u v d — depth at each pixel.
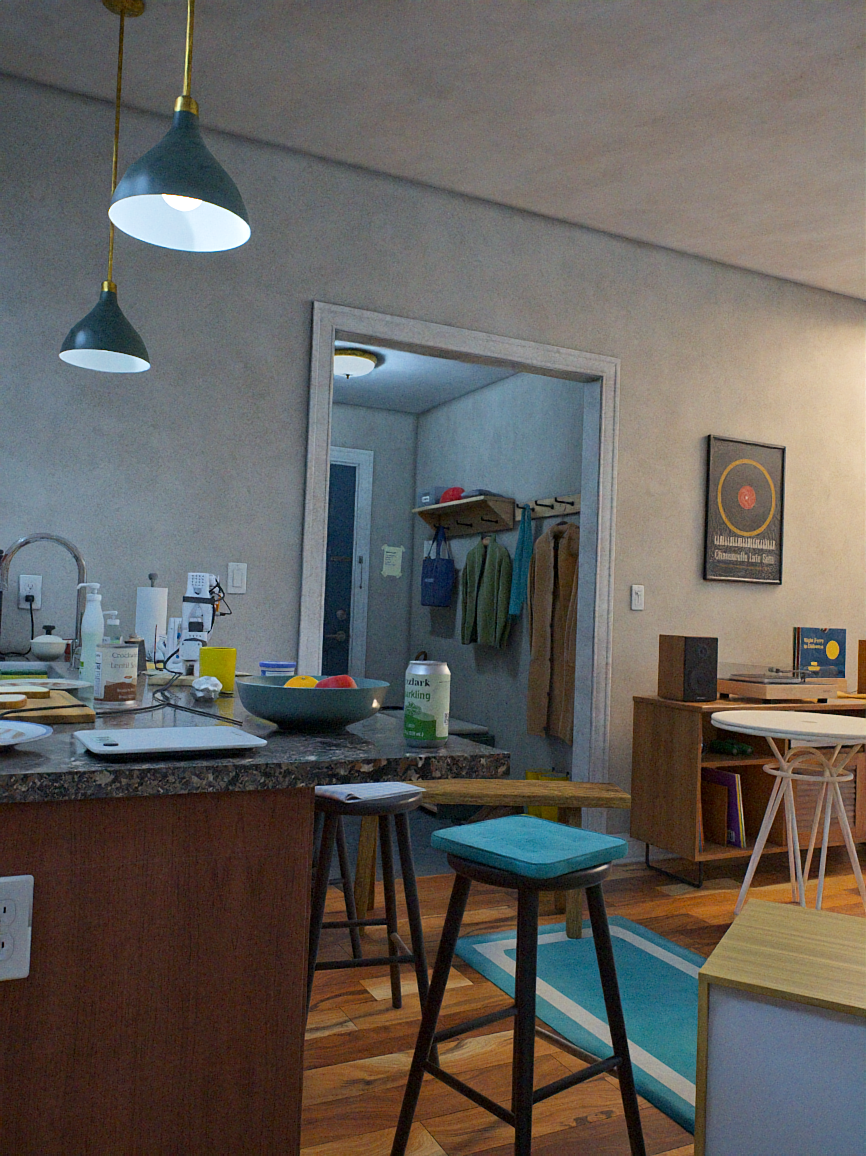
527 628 4.924
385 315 3.680
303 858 1.185
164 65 3.006
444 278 3.820
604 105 3.146
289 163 3.530
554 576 4.588
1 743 1.101
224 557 3.400
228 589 3.399
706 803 4.040
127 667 1.727
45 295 3.140
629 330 4.241
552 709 4.577
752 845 3.970
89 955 1.069
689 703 3.843
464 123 3.296
